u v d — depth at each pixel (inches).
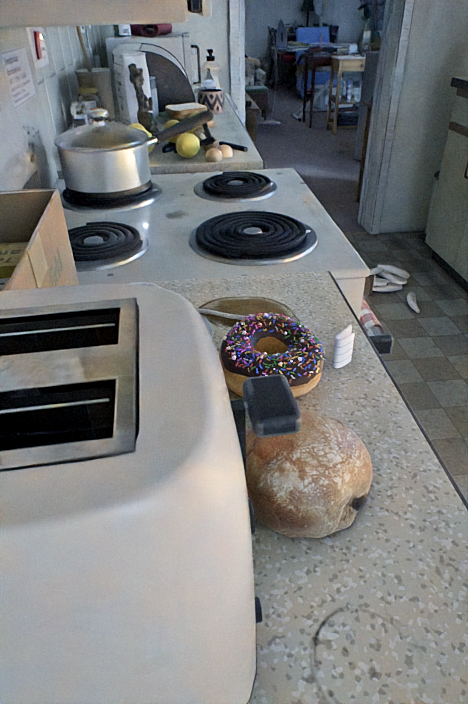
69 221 35.70
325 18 331.38
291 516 12.92
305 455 13.10
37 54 41.78
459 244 95.41
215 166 46.02
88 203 37.10
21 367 7.77
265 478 13.25
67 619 6.13
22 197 22.59
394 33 101.31
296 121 240.52
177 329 8.66
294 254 29.75
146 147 38.14
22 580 5.66
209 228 32.49
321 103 264.69
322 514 12.93
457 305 94.41
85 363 7.82
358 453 13.73
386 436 16.85
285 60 310.27
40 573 5.67
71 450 6.30
